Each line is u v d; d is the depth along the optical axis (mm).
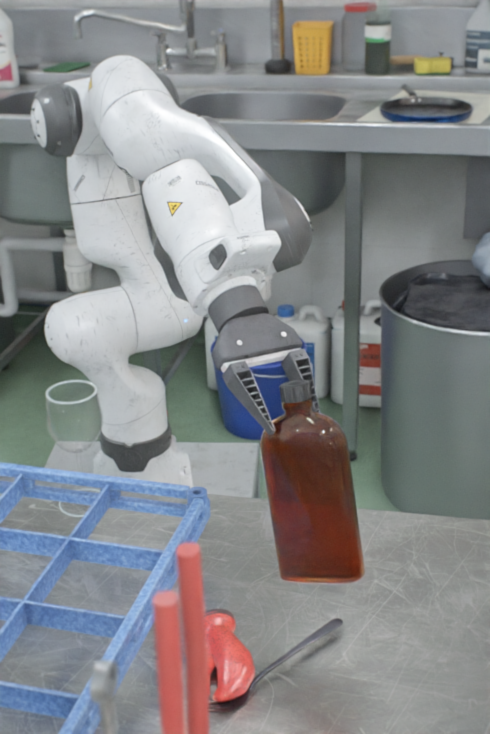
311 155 2676
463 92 2918
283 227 1227
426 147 2504
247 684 1094
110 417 1708
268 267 1140
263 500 1447
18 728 1075
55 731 1070
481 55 2953
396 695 1103
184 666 1152
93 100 1409
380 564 1308
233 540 1363
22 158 2830
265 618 1221
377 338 3115
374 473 2873
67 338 1603
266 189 1254
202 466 1916
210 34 3011
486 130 2457
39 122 1484
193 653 526
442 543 1345
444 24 3053
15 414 3243
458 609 1226
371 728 1062
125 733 1065
